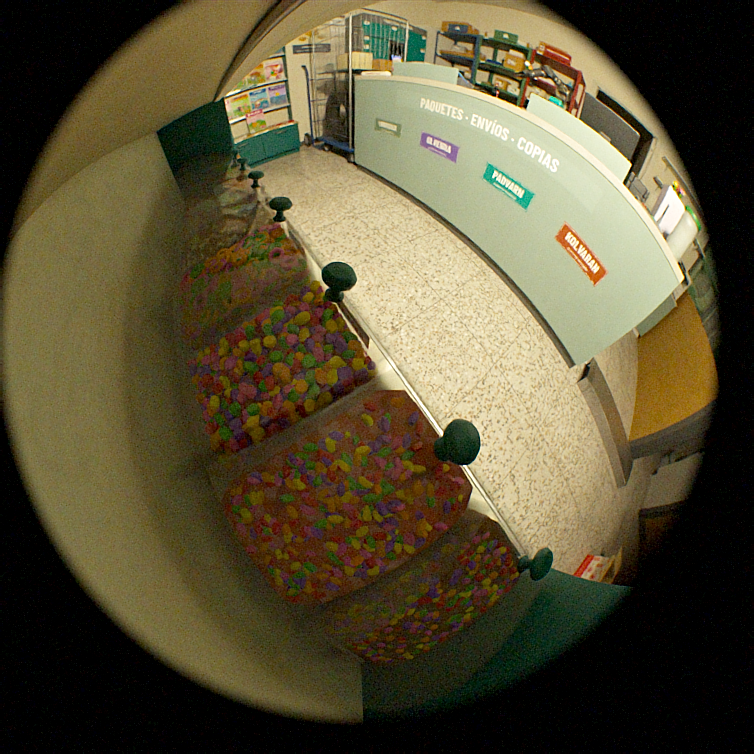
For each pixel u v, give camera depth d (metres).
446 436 0.129
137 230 0.215
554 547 0.406
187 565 0.073
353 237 1.192
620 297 0.411
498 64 0.735
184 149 0.429
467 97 0.538
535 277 0.843
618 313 0.441
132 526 0.052
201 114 0.362
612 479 0.468
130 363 0.148
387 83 0.781
